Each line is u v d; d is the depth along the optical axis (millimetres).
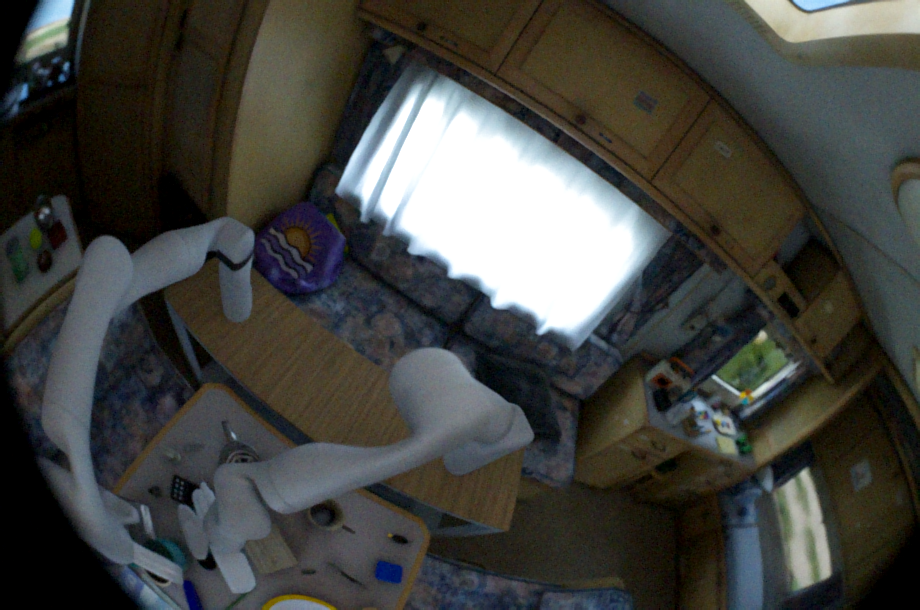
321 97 1103
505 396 1217
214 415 479
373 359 1153
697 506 1464
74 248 294
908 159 173
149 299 926
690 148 889
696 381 1512
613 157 963
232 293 622
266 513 203
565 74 901
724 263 1117
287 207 1331
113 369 381
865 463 625
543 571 995
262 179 1043
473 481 731
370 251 1433
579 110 933
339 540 435
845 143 354
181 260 354
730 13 374
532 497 1290
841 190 504
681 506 1559
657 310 1411
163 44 623
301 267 1161
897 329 497
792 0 258
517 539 1127
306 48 843
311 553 369
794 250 1163
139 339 510
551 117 956
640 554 1208
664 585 990
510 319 1435
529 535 1168
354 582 342
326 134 1305
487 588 608
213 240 524
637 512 1510
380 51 1155
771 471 1318
